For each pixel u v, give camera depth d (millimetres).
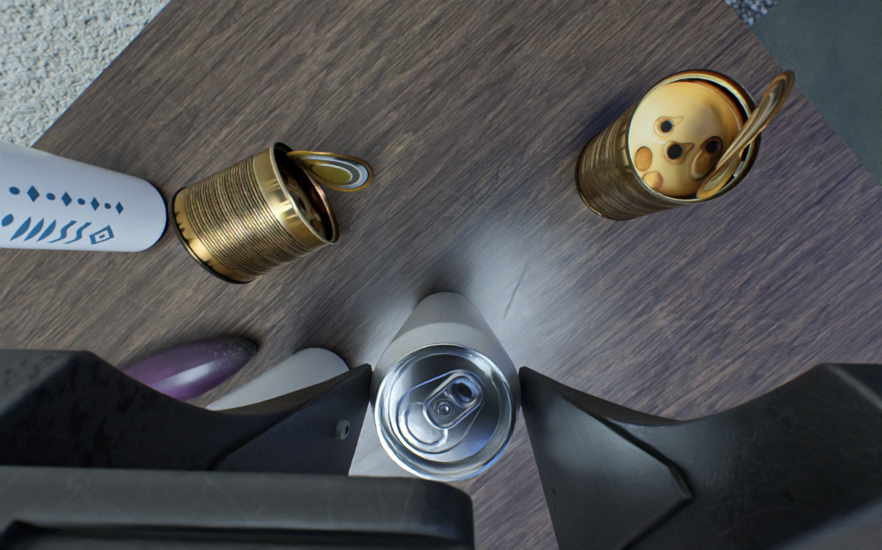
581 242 269
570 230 268
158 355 247
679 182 201
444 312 157
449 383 122
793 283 265
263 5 265
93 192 216
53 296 286
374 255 275
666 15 255
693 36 256
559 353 275
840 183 259
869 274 263
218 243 202
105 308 285
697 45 256
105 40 302
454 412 124
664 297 269
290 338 282
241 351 261
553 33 259
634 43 258
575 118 263
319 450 88
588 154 244
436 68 264
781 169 260
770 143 259
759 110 154
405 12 262
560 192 267
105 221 225
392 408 125
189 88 271
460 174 268
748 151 190
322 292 278
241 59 268
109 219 227
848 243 262
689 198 201
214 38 268
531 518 285
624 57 258
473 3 259
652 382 274
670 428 51
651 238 267
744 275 266
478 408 124
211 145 273
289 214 201
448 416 125
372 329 279
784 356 269
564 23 258
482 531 287
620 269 269
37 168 189
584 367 275
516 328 275
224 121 272
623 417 69
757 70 256
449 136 267
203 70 269
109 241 238
